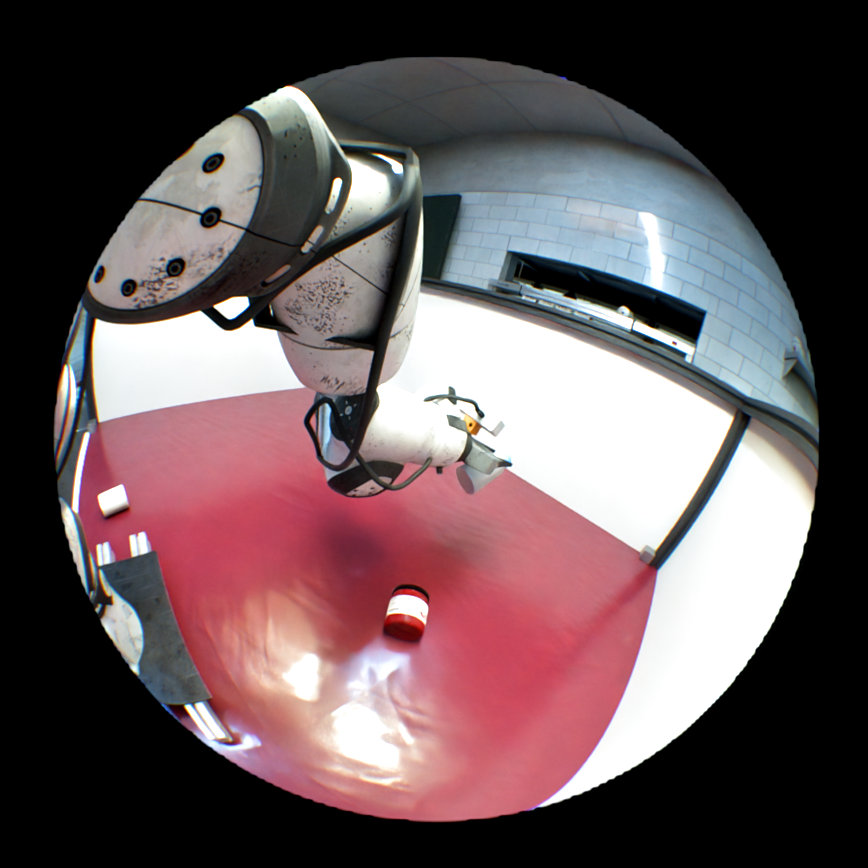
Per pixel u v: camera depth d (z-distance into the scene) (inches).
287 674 12.74
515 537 29.24
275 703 10.76
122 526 15.29
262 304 5.09
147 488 20.06
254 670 12.08
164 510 19.13
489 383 41.12
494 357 39.79
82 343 31.21
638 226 41.05
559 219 51.47
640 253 42.77
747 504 13.95
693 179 26.49
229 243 2.36
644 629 20.09
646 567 28.14
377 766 8.99
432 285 42.14
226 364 37.61
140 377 27.53
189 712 6.22
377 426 12.49
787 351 24.63
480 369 41.62
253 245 2.61
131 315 2.15
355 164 4.26
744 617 7.21
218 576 16.65
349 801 5.70
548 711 13.46
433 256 69.32
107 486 17.29
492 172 57.72
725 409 21.94
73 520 5.11
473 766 9.73
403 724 11.91
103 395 23.05
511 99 33.63
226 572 17.22
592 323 29.01
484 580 23.46
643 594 24.21
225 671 11.10
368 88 33.30
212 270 2.52
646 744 5.86
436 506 30.92
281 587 18.00
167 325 27.95
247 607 15.63
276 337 41.89
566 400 34.42
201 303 2.91
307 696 11.94
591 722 12.32
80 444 26.09
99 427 22.80
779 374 27.86
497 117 43.93
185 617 12.74
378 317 6.79
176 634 10.25
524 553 27.36
